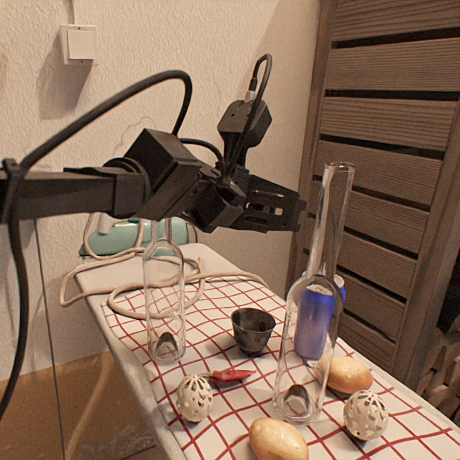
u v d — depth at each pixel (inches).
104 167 10.28
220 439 17.28
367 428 16.06
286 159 47.86
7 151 34.65
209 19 38.08
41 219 37.95
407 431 17.53
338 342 23.47
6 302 39.34
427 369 45.75
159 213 12.87
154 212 12.42
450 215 33.48
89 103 36.13
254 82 16.70
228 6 38.42
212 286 30.05
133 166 10.83
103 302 28.13
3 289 38.76
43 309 41.28
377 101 38.07
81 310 43.21
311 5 42.13
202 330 24.84
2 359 41.29
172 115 39.86
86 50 32.86
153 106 38.73
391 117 37.03
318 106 44.73
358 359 22.03
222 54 39.85
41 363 43.41
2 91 32.92
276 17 40.92
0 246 37.21
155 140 10.66
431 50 32.88
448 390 51.54
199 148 42.42
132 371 21.48
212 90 40.74
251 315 23.49
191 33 37.82
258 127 16.04
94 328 44.71
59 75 34.30
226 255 49.12
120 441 52.52
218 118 42.13
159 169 10.71
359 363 19.43
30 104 34.13
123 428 51.93
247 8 39.29
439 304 37.14
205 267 33.27
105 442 51.45
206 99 40.81
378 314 41.80
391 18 35.55
